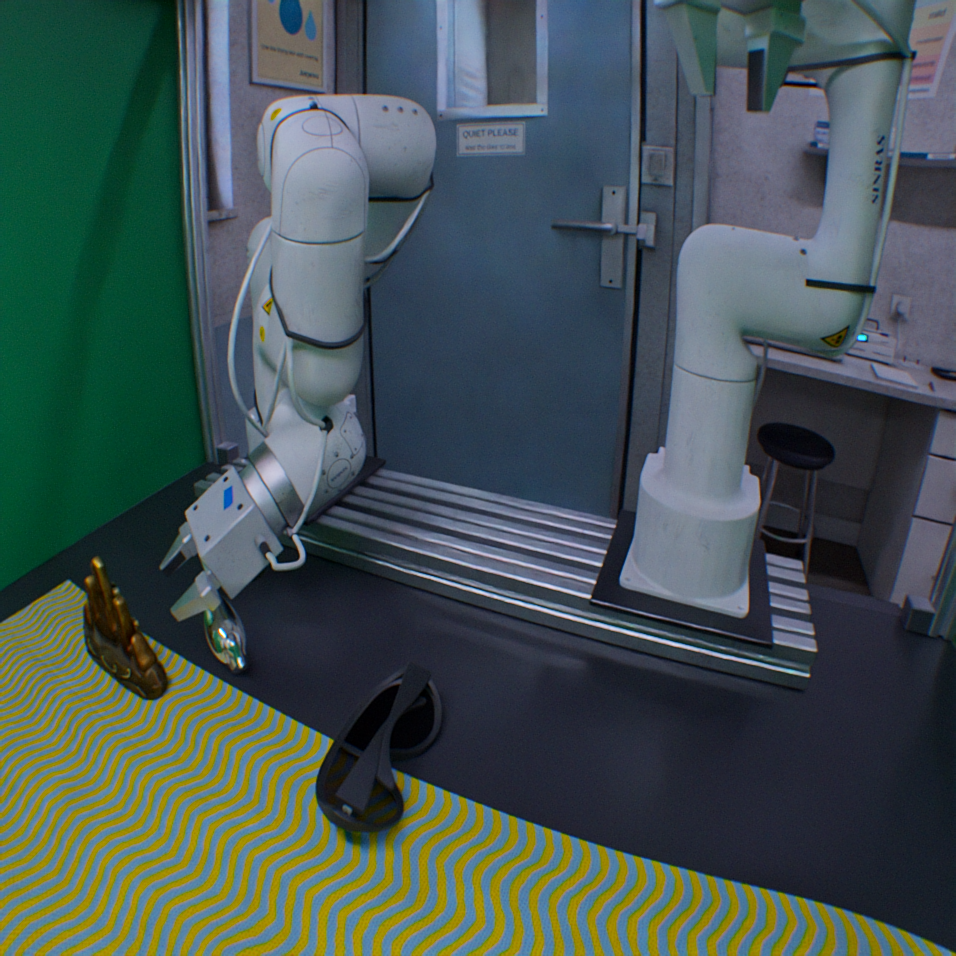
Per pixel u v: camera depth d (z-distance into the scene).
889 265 1.840
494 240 1.489
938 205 1.692
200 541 0.484
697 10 0.204
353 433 0.535
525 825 0.373
